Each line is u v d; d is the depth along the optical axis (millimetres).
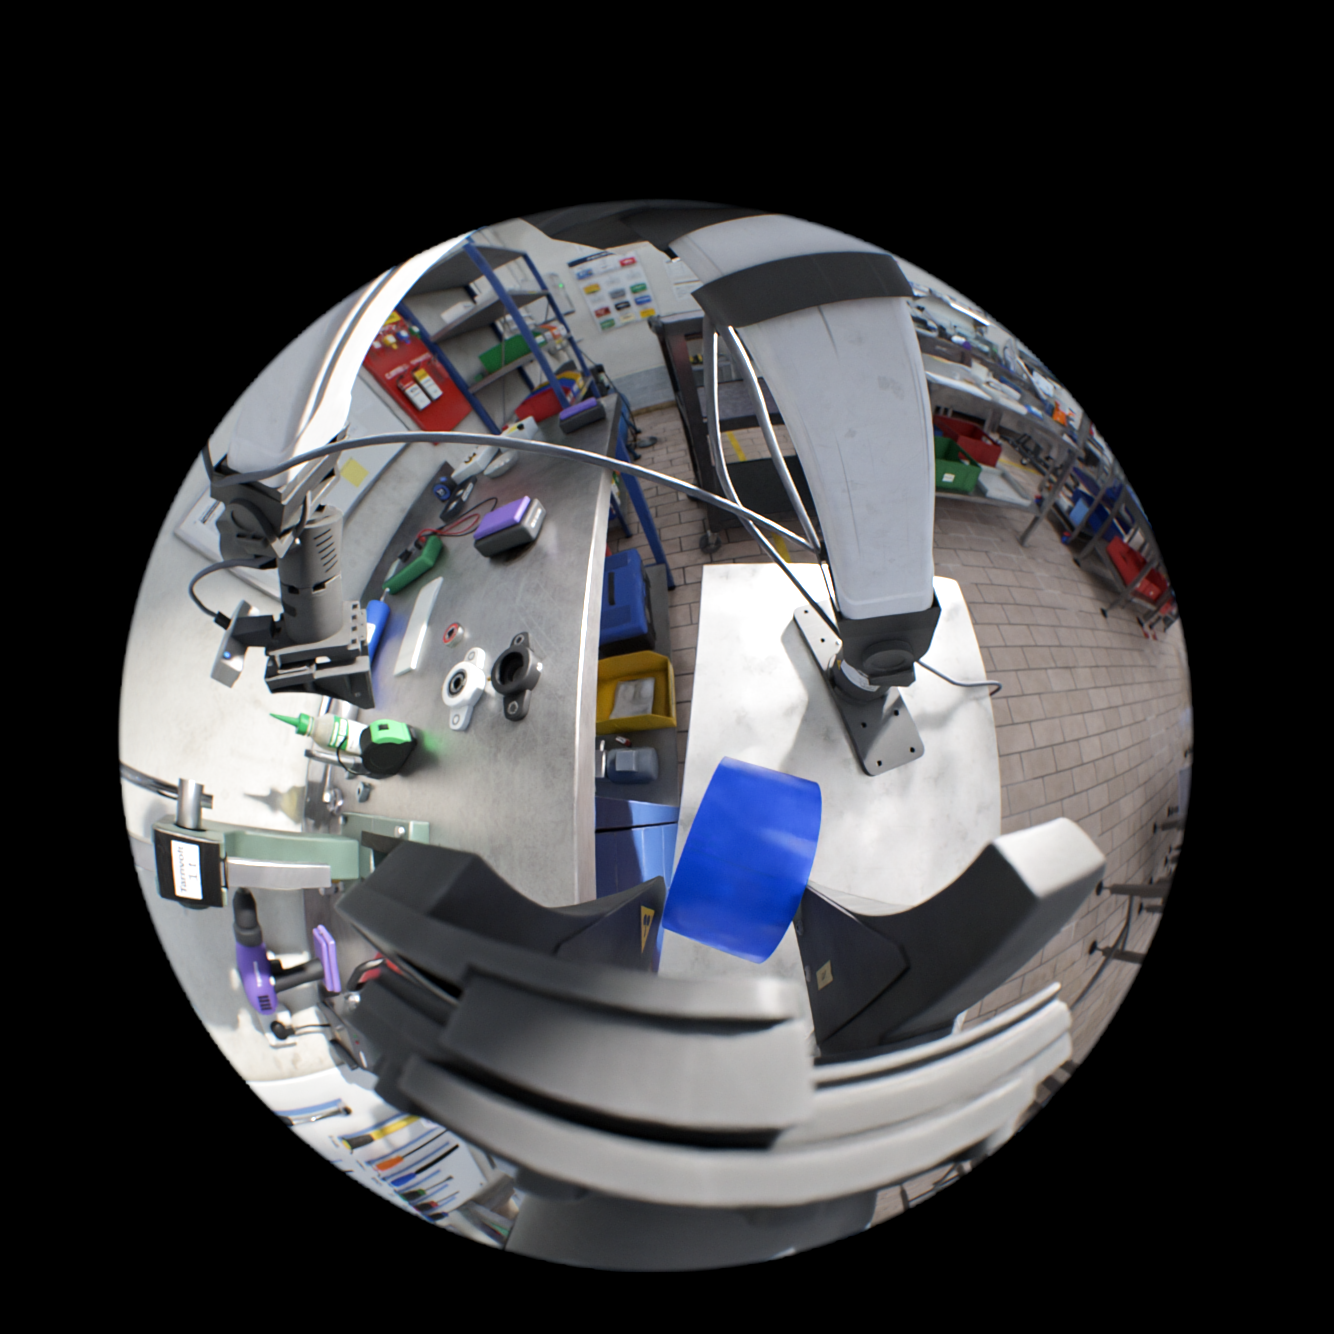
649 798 984
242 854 146
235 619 101
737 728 302
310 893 330
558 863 259
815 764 271
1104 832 463
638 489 867
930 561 102
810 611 300
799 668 299
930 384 394
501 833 283
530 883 261
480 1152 334
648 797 985
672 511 1569
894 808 239
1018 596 871
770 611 324
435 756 340
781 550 1300
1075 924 429
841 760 265
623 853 466
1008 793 756
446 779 324
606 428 480
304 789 378
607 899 87
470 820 299
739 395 793
